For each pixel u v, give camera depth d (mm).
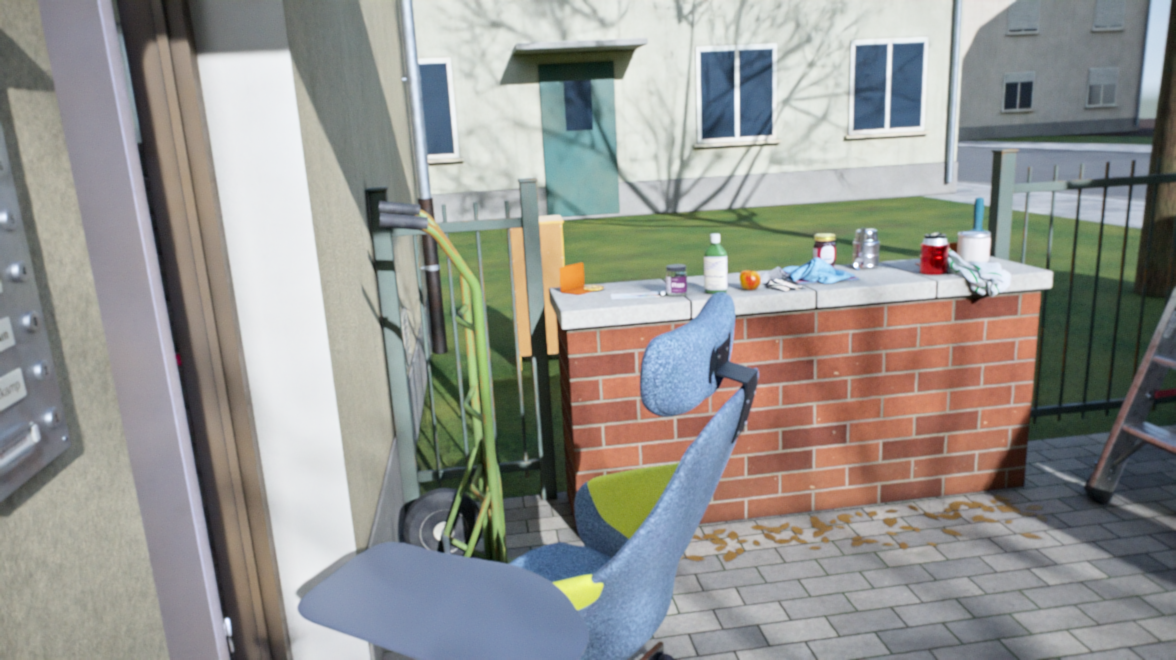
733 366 1555
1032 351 2944
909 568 2573
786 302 2737
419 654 1273
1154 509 2856
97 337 782
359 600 1428
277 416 1951
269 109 1790
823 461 2930
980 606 2360
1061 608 2330
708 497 1589
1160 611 2293
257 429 1951
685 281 2759
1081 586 2430
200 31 1736
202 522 1899
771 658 2183
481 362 2194
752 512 2938
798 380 2842
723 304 1626
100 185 1667
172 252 1782
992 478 3046
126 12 1662
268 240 1854
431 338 5493
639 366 2749
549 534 2908
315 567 2053
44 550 660
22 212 670
